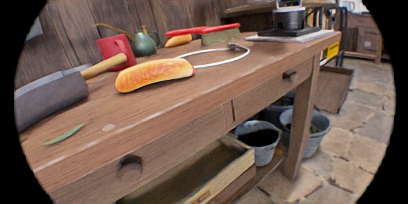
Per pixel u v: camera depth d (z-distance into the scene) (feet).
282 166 3.146
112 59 1.030
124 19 2.025
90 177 0.646
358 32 7.014
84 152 0.461
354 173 2.599
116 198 0.769
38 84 0.840
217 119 1.023
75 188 0.615
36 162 0.407
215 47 1.677
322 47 1.330
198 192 1.502
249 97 1.156
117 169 0.715
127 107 0.666
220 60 1.132
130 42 2.166
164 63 0.798
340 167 2.808
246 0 3.155
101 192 0.696
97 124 0.573
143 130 0.562
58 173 0.425
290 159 2.626
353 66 7.088
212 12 2.783
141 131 0.559
